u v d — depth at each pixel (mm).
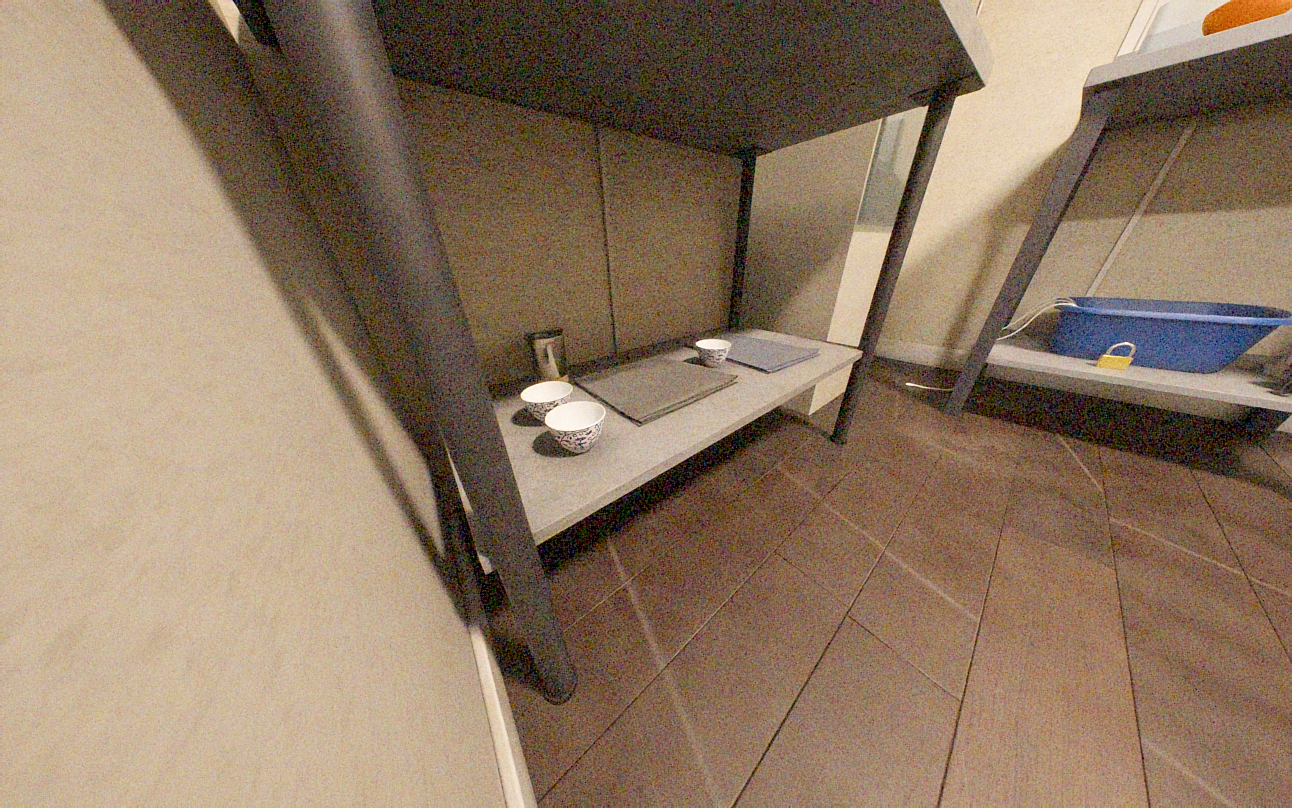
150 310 100
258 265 194
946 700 397
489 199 586
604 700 410
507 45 405
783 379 644
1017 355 951
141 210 113
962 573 549
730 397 574
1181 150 897
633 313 890
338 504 178
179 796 62
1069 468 789
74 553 60
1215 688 398
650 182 786
